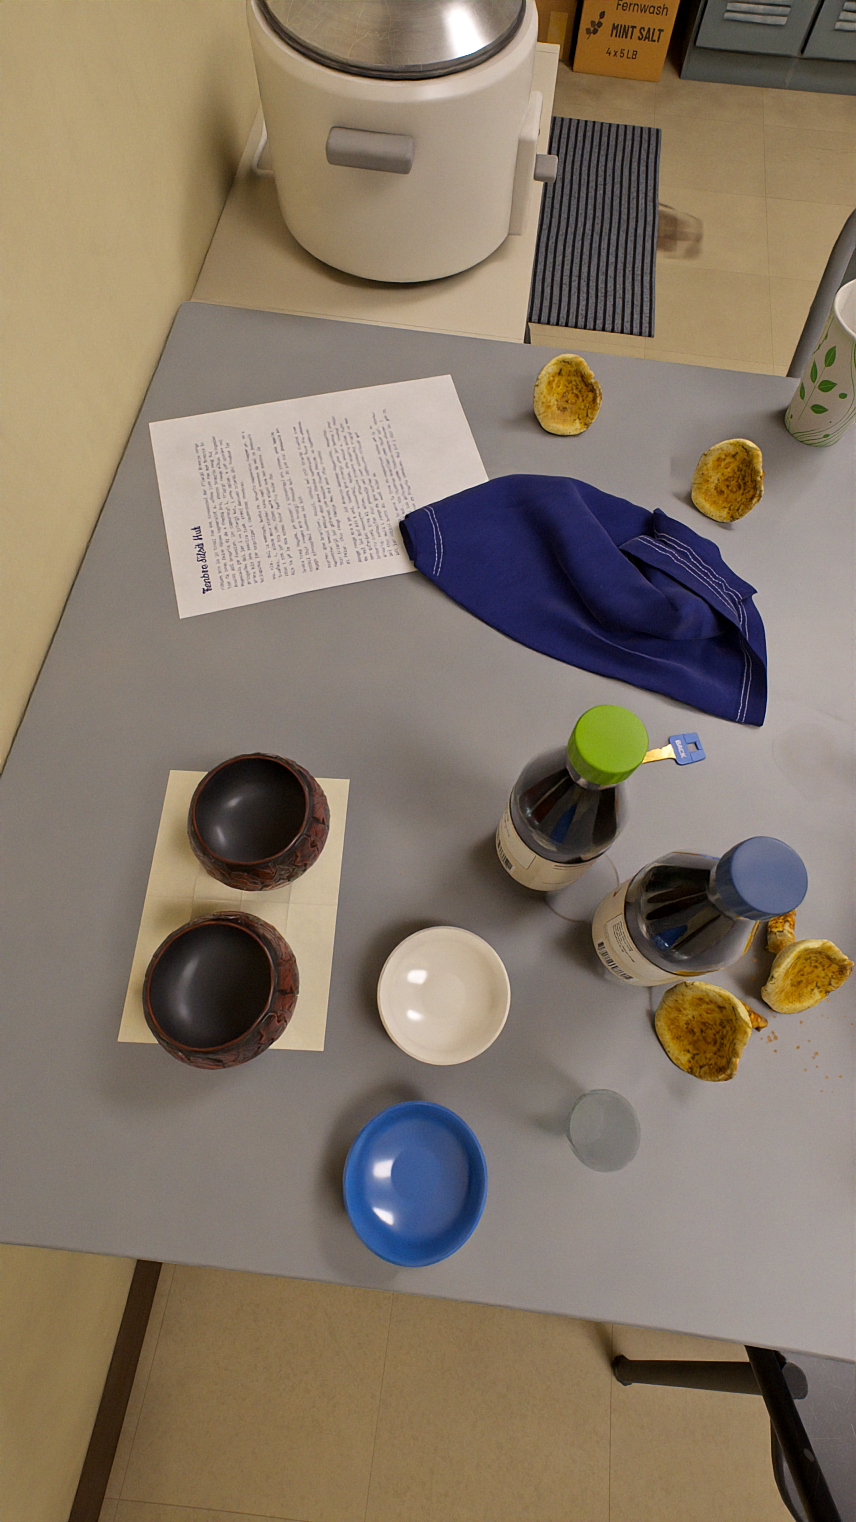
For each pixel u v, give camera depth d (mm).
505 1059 456
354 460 625
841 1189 437
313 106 595
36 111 474
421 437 638
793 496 633
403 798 516
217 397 648
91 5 521
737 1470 969
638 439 650
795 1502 607
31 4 463
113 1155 428
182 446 625
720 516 615
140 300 626
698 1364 769
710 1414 987
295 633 562
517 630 568
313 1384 980
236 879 443
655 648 558
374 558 589
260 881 447
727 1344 1015
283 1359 988
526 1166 434
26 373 491
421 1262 390
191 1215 418
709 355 1729
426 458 629
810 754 542
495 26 587
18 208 466
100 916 477
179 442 626
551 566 587
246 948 463
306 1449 957
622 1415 982
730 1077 430
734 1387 696
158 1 606
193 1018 446
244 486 611
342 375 663
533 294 1776
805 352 872
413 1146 430
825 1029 470
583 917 490
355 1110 441
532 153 673
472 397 660
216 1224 417
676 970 364
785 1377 619
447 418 648
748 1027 420
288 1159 430
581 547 565
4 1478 685
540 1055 457
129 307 610
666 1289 415
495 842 479
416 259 693
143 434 629
